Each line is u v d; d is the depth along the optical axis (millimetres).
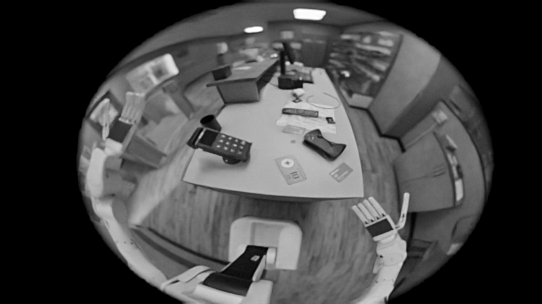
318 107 611
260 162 449
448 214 383
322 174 426
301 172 427
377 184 1274
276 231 875
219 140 348
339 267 766
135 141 844
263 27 1905
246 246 490
